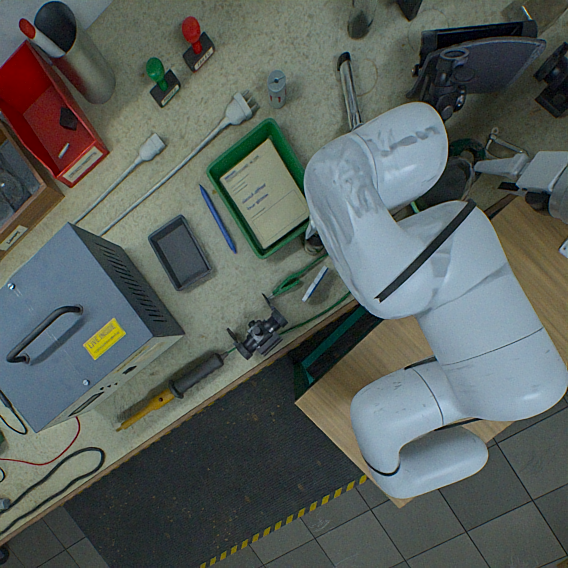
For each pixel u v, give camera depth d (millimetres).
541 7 434
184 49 524
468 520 1491
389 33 485
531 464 1412
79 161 544
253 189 537
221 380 612
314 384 743
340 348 1427
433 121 244
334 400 742
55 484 701
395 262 238
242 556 1676
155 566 1752
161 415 641
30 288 468
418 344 698
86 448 669
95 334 467
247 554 1670
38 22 457
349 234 252
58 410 497
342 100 508
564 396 1348
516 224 636
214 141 542
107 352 470
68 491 700
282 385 1488
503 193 502
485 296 236
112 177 573
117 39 534
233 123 524
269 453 1554
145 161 561
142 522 1714
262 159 527
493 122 488
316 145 523
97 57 496
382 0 479
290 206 534
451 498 1483
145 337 459
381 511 1537
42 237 609
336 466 1523
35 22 455
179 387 588
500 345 235
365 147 246
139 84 541
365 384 727
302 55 504
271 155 524
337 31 493
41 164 583
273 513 1606
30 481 708
